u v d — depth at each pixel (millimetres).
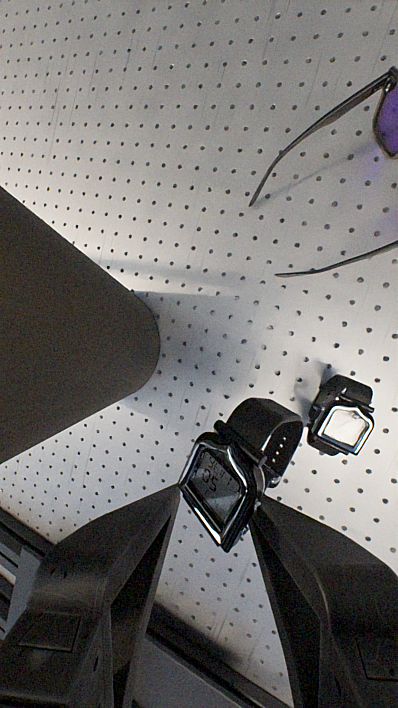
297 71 245
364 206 232
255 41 256
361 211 233
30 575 333
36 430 144
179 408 302
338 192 238
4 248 94
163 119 292
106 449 339
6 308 94
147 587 78
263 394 269
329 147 239
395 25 218
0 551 367
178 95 285
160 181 296
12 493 403
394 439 233
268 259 262
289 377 260
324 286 246
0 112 375
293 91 247
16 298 98
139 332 234
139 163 304
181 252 292
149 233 304
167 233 296
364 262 234
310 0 238
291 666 62
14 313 98
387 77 184
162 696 274
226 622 295
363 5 225
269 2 250
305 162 246
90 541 61
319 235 245
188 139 283
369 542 243
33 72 351
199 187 282
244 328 273
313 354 252
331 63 235
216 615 298
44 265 115
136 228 309
